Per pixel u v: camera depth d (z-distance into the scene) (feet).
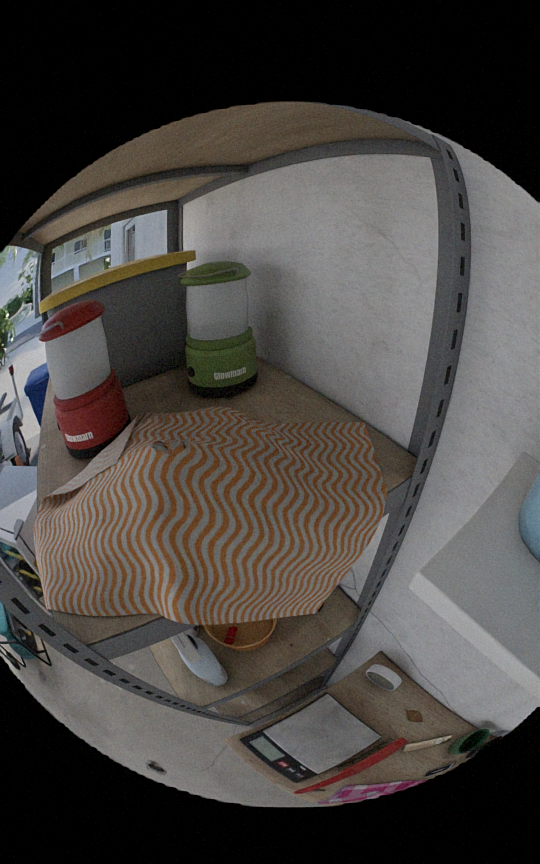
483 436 0.968
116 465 0.947
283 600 1.009
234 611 0.861
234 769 2.518
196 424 1.199
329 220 1.091
